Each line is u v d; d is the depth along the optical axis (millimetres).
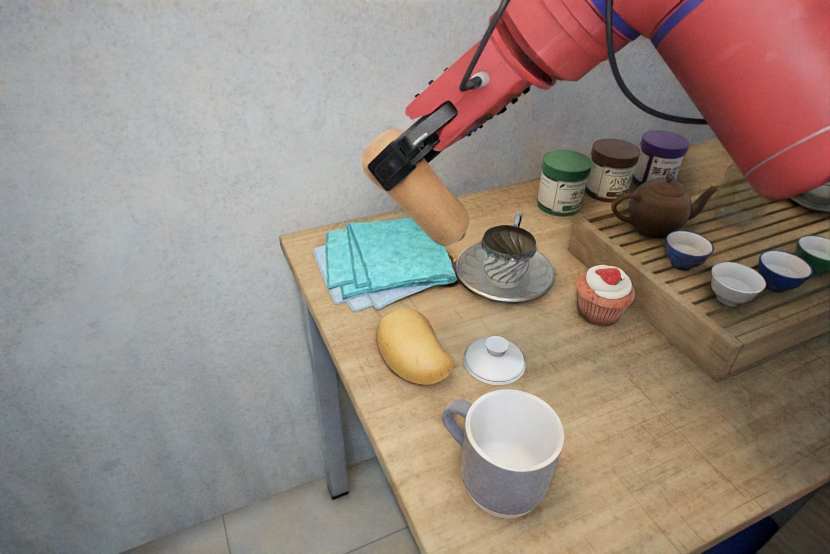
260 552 1224
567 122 1054
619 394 670
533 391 671
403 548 1238
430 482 574
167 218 832
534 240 805
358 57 815
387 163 511
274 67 773
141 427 1041
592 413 647
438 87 452
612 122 1103
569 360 712
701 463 598
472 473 520
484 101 443
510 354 695
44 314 837
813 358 724
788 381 692
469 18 853
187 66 727
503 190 1047
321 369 1053
